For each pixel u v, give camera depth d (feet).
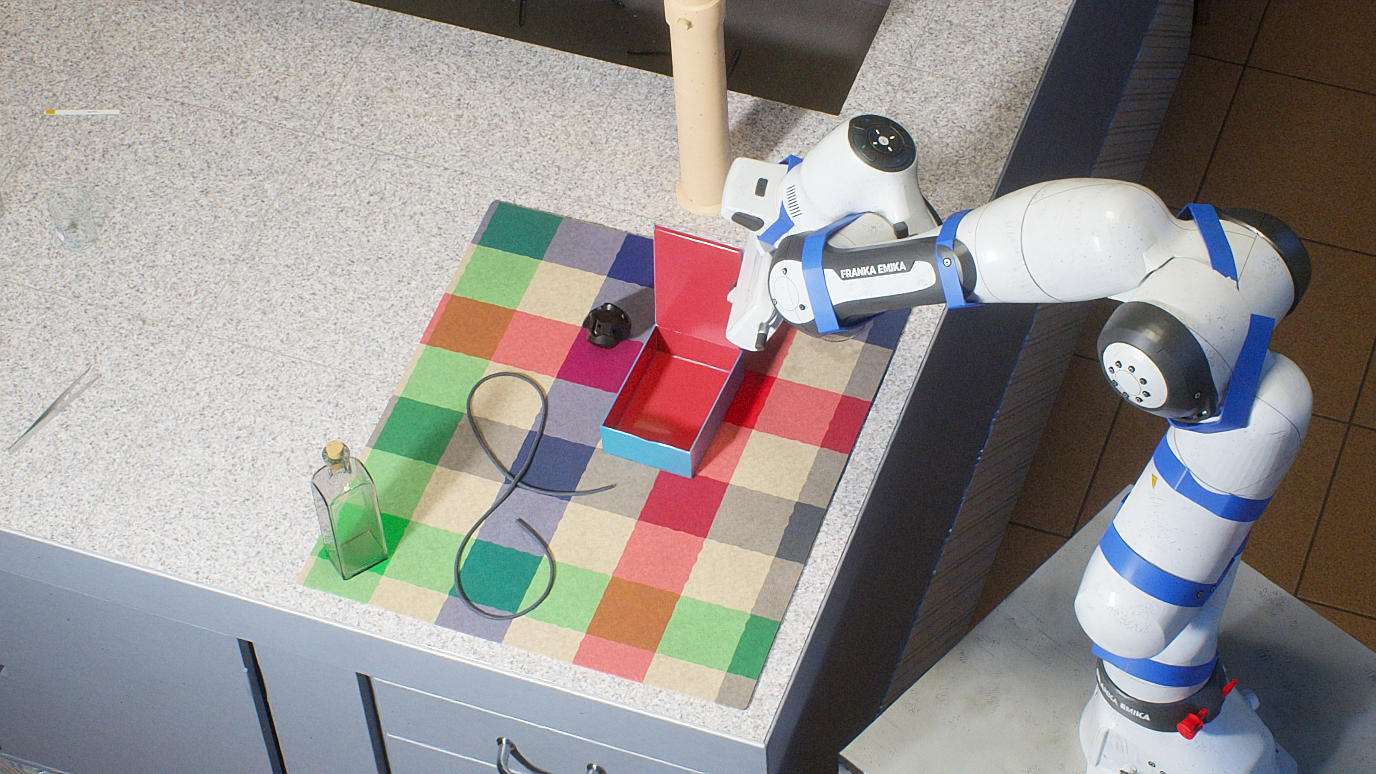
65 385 11.939
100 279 12.233
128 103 12.763
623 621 11.198
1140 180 16.131
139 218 12.405
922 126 12.504
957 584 14.077
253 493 11.608
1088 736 11.399
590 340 11.818
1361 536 14.807
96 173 12.552
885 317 11.940
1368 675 11.599
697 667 11.073
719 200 12.272
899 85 12.635
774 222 10.902
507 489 11.527
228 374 11.935
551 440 11.674
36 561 11.656
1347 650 11.665
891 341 11.873
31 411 11.874
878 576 12.425
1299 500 14.941
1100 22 14.010
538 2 13.450
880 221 10.656
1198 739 11.102
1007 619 11.809
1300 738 11.457
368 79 12.782
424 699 11.607
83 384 11.938
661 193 12.361
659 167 12.440
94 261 12.288
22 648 12.370
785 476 11.533
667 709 10.991
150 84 12.819
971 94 12.590
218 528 11.523
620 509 11.480
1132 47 14.960
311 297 12.135
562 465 11.606
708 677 11.047
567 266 12.154
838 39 13.249
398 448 11.684
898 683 13.343
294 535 11.490
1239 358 9.693
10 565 11.743
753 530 11.400
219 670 11.967
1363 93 16.407
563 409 11.755
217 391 11.890
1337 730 11.470
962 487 13.637
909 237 10.276
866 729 11.560
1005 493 14.667
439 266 12.196
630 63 13.222
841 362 11.825
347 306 12.101
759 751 10.919
